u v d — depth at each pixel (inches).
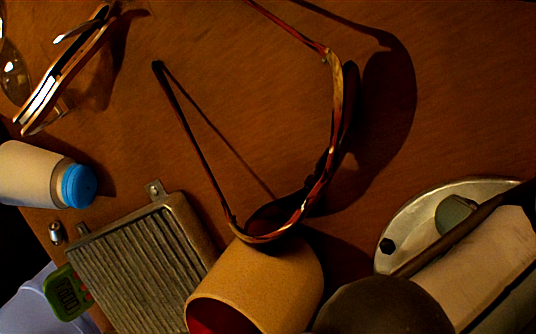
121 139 15.02
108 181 16.68
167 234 14.62
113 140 15.29
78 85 14.93
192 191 14.29
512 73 7.85
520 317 2.38
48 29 14.42
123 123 14.55
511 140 8.41
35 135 18.17
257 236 11.00
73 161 16.92
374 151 10.20
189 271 14.97
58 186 15.93
